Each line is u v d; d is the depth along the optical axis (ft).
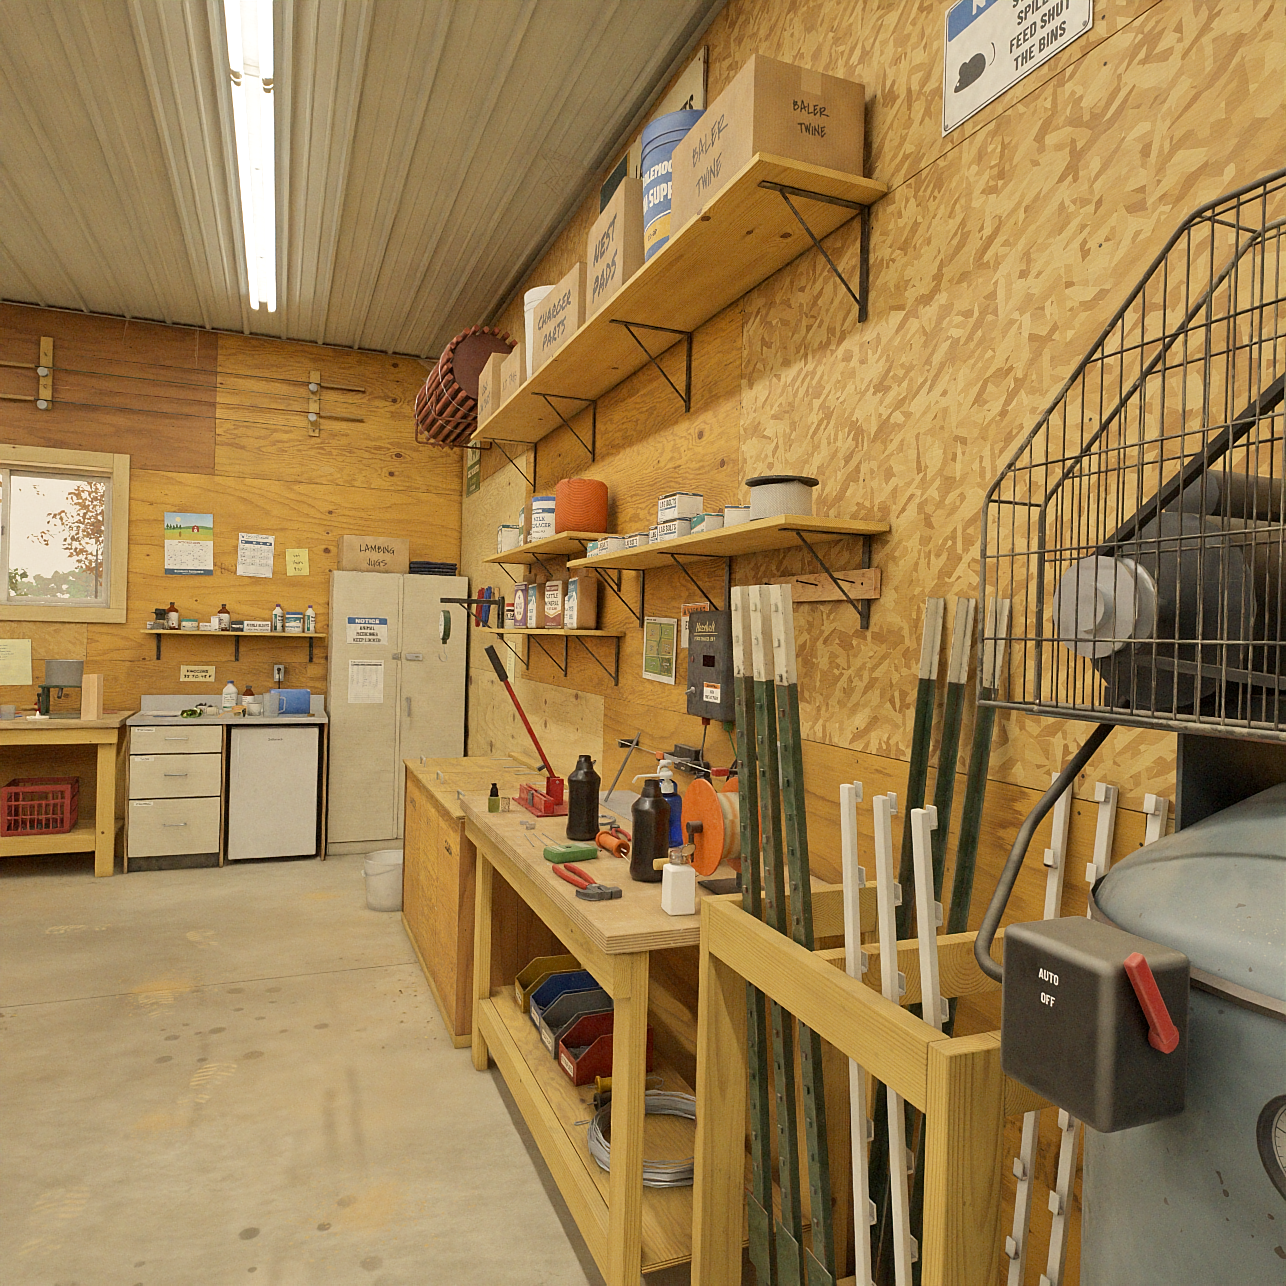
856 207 6.675
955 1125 3.536
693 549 8.026
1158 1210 2.012
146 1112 8.915
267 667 19.983
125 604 18.890
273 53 10.077
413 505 21.103
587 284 9.795
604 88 10.562
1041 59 5.166
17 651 18.229
